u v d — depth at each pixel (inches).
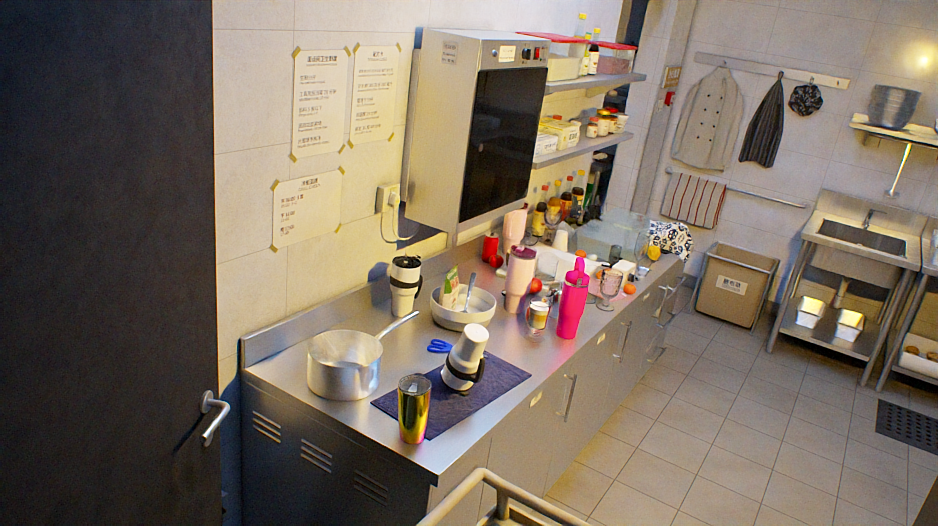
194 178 52.31
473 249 117.83
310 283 84.96
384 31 81.88
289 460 78.62
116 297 44.61
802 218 188.14
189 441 59.22
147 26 42.85
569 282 92.66
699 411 145.68
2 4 31.24
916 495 128.35
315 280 85.60
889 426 150.24
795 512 119.33
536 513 110.68
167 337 52.31
